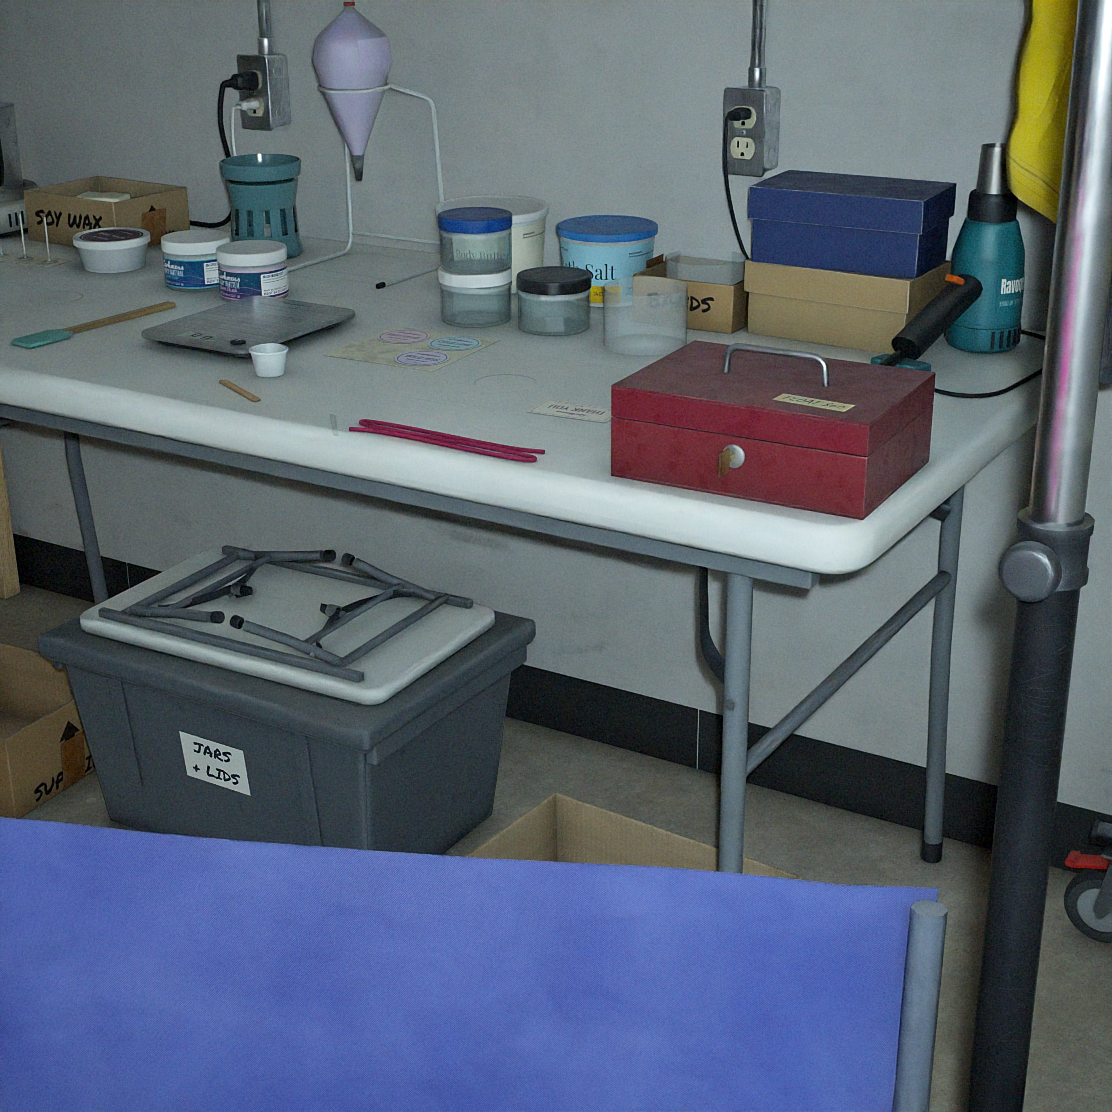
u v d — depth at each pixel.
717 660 1.780
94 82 2.872
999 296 2.038
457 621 2.404
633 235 2.250
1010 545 2.306
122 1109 0.932
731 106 2.257
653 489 1.649
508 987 0.881
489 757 2.497
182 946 0.893
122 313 2.253
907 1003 0.798
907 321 2.051
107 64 2.845
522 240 2.333
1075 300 0.790
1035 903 0.905
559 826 2.336
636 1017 0.870
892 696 2.471
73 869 0.879
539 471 1.699
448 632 2.371
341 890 0.866
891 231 2.019
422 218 2.623
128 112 2.855
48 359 2.078
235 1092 0.929
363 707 2.217
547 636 2.756
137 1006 0.908
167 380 1.994
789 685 2.553
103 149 2.909
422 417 1.860
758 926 0.828
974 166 2.170
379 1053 0.912
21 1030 0.910
